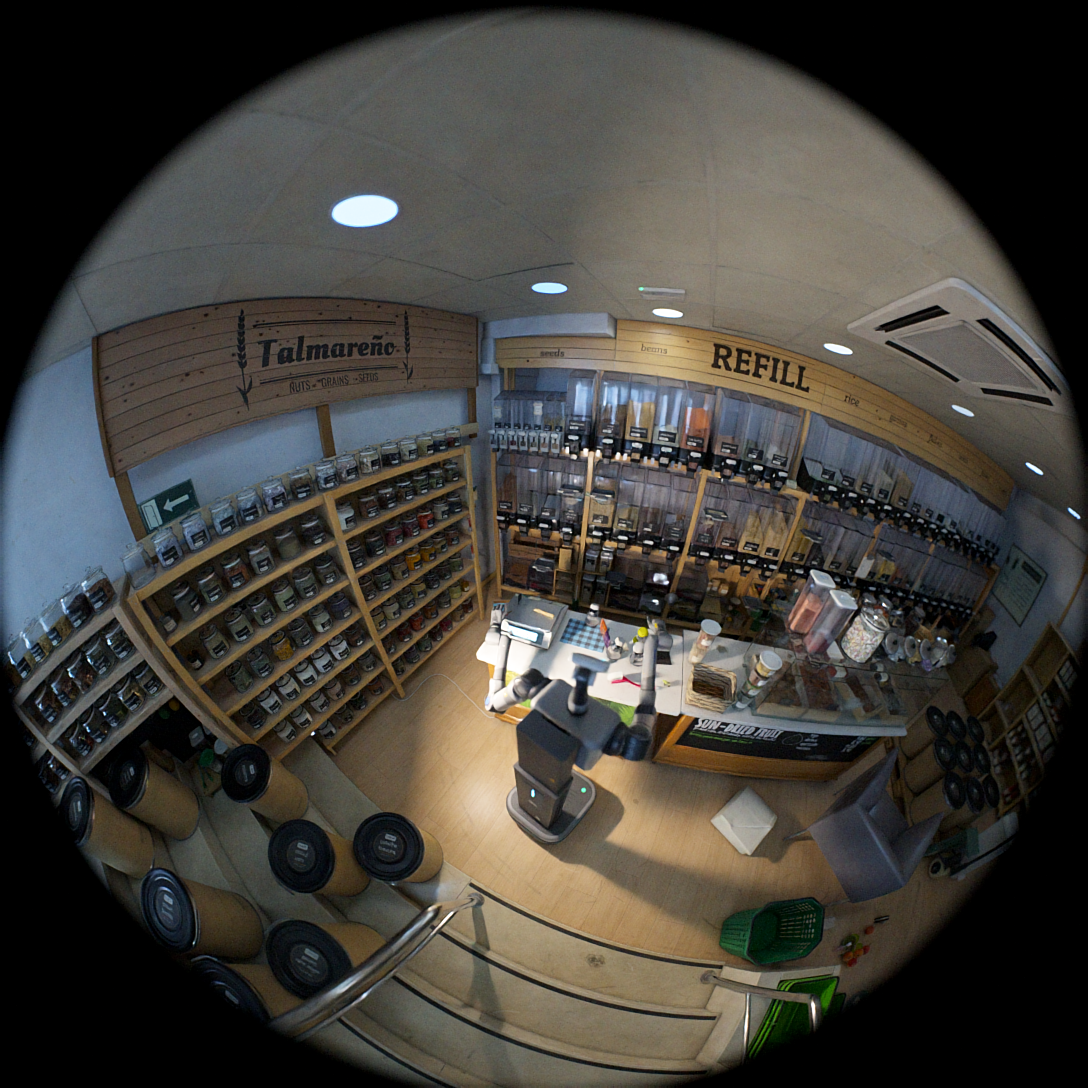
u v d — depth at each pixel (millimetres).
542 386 3151
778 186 229
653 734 1986
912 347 527
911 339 483
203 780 735
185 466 784
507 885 1081
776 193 256
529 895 1033
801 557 2099
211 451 891
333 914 538
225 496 962
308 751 1471
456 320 1871
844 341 974
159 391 504
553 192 477
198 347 588
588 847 1298
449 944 594
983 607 1358
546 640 1660
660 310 1562
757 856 1047
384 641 2060
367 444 1755
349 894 669
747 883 907
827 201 188
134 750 374
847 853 604
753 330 1488
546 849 1291
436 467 2259
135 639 482
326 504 1320
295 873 527
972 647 1331
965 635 1522
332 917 498
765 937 531
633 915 891
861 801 714
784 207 292
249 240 326
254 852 602
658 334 1929
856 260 328
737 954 459
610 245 793
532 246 855
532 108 163
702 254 714
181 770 686
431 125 180
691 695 1302
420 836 928
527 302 1668
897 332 513
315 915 472
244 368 836
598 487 2595
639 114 154
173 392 568
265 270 537
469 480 2296
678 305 1394
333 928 366
